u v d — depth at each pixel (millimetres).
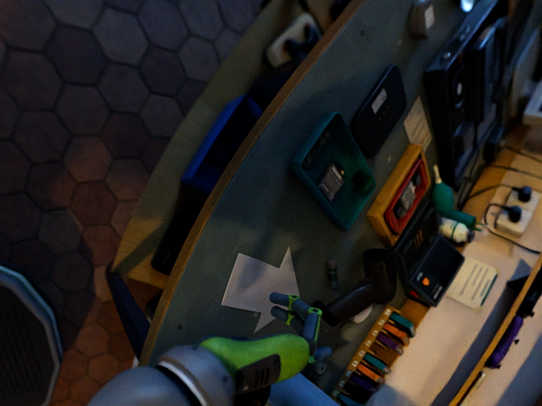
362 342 604
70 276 644
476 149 311
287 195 229
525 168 381
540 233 398
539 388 442
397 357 661
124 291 529
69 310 713
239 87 438
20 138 273
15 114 226
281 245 275
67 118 316
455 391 581
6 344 451
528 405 460
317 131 175
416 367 647
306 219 269
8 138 253
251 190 202
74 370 862
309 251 310
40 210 440
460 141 270
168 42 297
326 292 392
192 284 237
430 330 620
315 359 280
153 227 639
